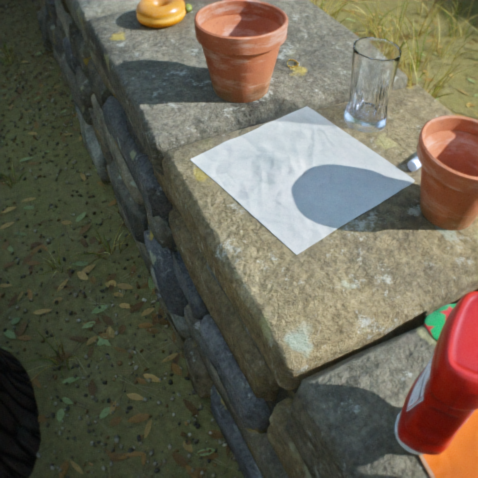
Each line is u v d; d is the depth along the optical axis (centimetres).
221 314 85.2
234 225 65.5
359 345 57.1
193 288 103.9
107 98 129.7
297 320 56.6
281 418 70.3
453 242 63.8
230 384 92.4
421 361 53.1
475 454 46.0
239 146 74.9
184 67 89.7
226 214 66.7
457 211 61.7
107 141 139.3
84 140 185.6
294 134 77.2
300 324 56.2
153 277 136.5
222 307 84.2
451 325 36.3
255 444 95.6
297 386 57.6
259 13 81.4
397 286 59.4
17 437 111.9
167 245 118.5
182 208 73.6
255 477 104.3
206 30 73.5
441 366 34.8
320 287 59.4
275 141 76.0
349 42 96.3
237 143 75.3
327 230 64.7
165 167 74.9
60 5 161.7
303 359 54.3
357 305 57.8
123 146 115.1
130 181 125.5
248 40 72.2
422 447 41.3
